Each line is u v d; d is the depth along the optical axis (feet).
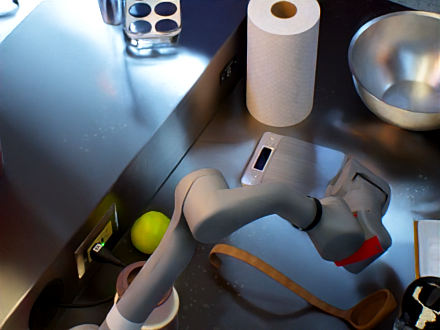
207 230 4.206
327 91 6.504
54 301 5.340
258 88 6.182
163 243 4.420
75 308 5.553
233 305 5.498
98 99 5.925
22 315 5.100
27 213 5.405
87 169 5.581
